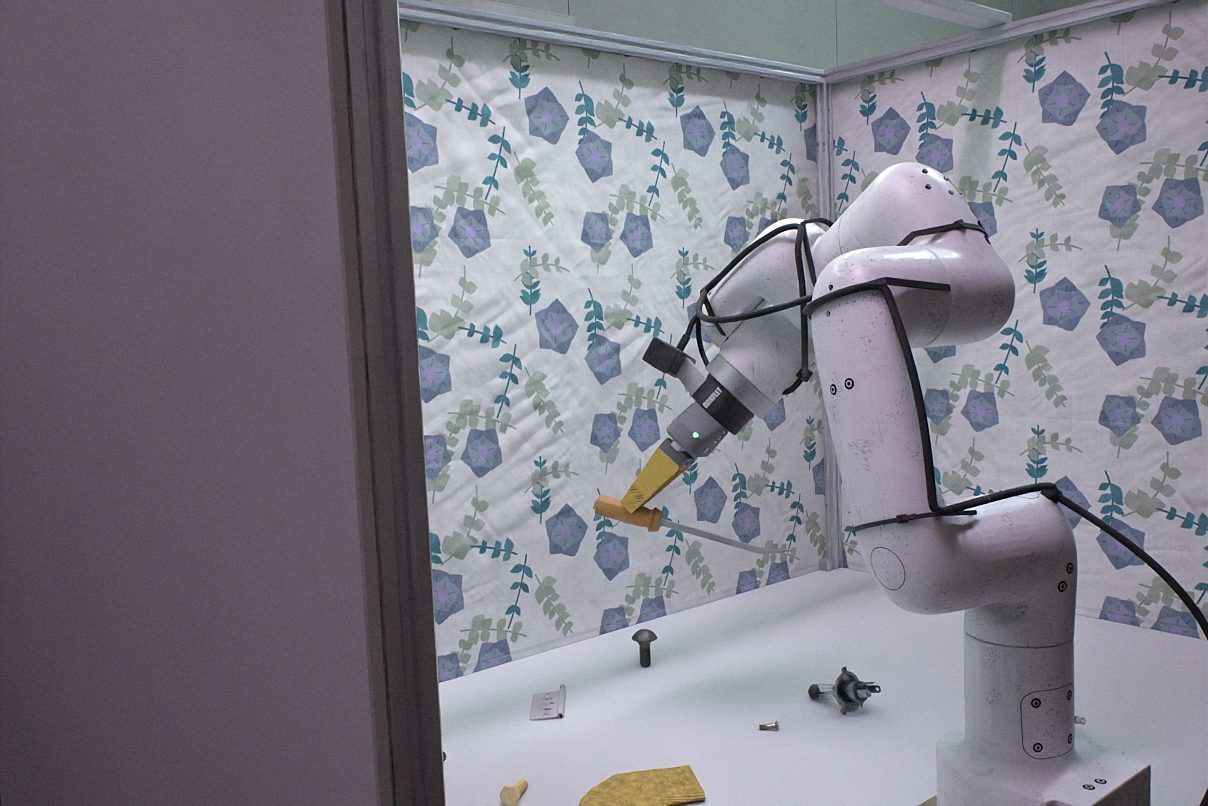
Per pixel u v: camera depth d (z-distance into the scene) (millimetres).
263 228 374
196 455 454
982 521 748
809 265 929
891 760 1008
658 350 1018
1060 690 778
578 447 1399
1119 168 1339
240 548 422
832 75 1650
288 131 351
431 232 1243
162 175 455
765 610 1517
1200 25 1252
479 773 1019
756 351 1022
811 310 790
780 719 1119
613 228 1421
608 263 1418
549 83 1343
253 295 387
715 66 1512
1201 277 1276
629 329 1447
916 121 1560
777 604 1545
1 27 675
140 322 500
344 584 349
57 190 601
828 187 1676
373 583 340
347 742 359
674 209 1491
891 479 733
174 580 495
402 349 344
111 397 552
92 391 581
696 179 1517
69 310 605
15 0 638
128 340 518
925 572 723
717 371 1036
